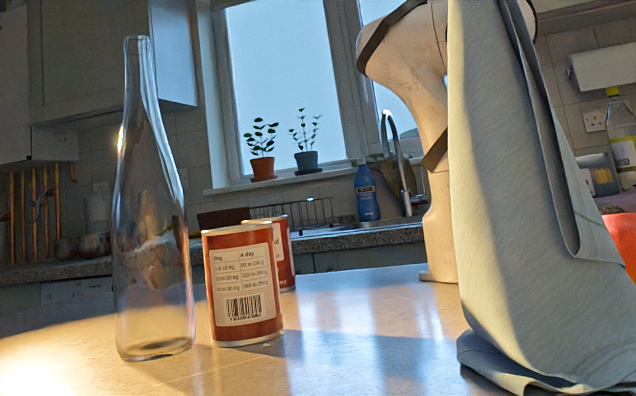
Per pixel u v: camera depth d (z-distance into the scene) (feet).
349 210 6.965
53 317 2.992
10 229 8.426
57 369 1.800
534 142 1.257
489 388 1.136
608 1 5.498
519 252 1.168
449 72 1.419
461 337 1.439
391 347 1.533
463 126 1.327
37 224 8.334
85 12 7.683
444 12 2.626
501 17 1.411
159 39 7.387
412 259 4.817
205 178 7.742
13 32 8.194
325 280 3.004
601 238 1.187
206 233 1.898
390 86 2.752
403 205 6.435
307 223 7.124
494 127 1.278
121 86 7.253
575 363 1.065
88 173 8.446
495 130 1.275
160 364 1.686
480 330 1.311
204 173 7.761
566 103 6.316
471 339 1.417
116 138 8.379
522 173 1.227
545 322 1.105
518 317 1.122
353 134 7.614
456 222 1.333
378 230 4.860
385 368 1.356
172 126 8.074
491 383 1.162
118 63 7.335
